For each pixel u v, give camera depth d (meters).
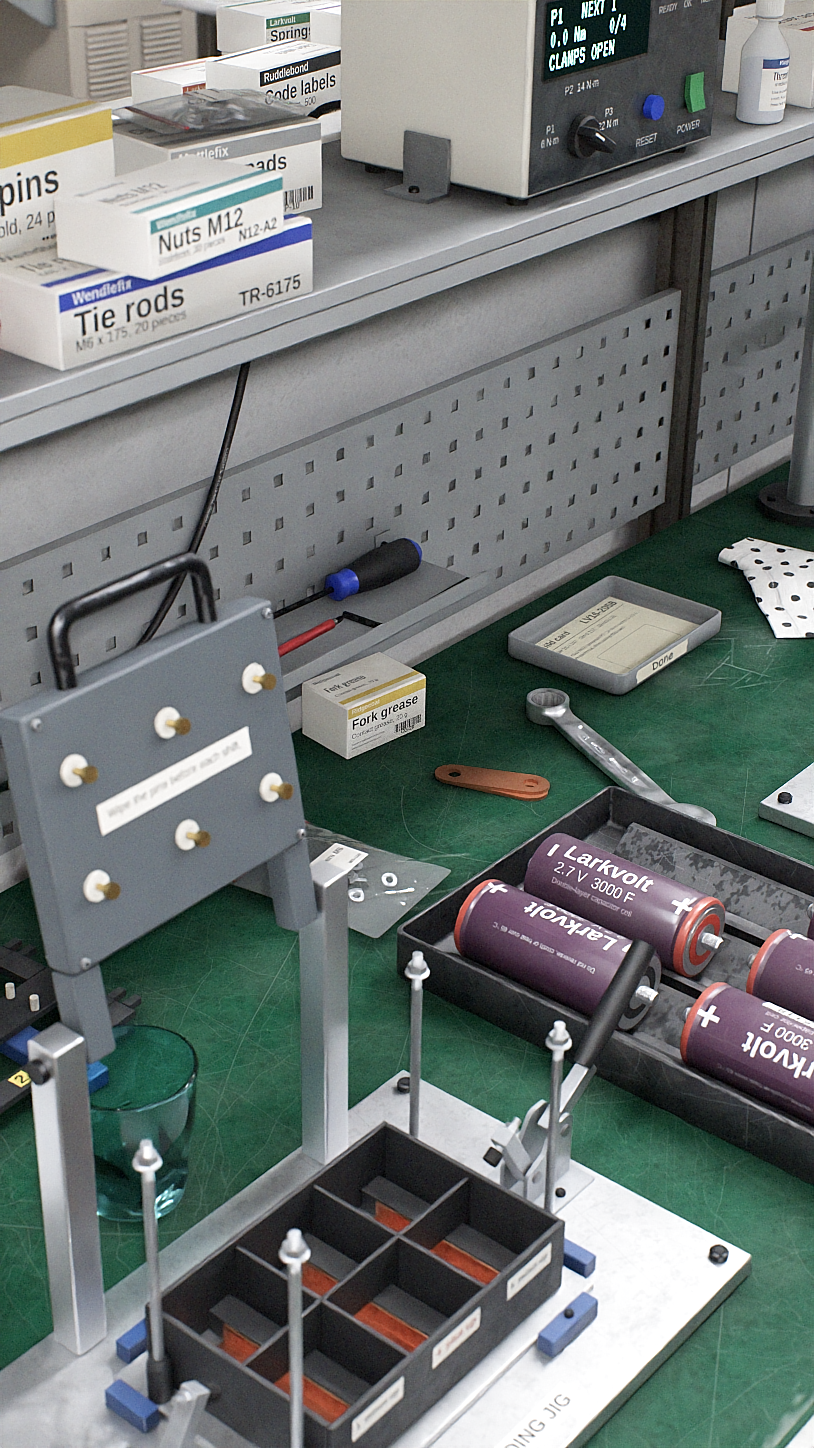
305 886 1.203
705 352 2.193
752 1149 1.346
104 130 1.309
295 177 1.432
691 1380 1.183
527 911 1.466
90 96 6.439
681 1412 1.163
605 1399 1.151
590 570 2.122
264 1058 1.429
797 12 1.787
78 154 1.296
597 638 1.976
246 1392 1.096
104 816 1.071
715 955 1.514
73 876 1.062
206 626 1.112
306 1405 1.133
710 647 1.977
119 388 1.151
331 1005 1.254
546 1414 1.140
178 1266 1.234
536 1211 1.200
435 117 1.469
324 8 1.908
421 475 1.873
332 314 1.270
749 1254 1.271
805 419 2.203
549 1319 1.194
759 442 2.350
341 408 1.830
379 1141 1.263
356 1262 1.210
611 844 1.663
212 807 1.131
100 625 1.612
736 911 1.580
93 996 1.090
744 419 2.305
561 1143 1.287
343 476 1.786
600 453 2.096
